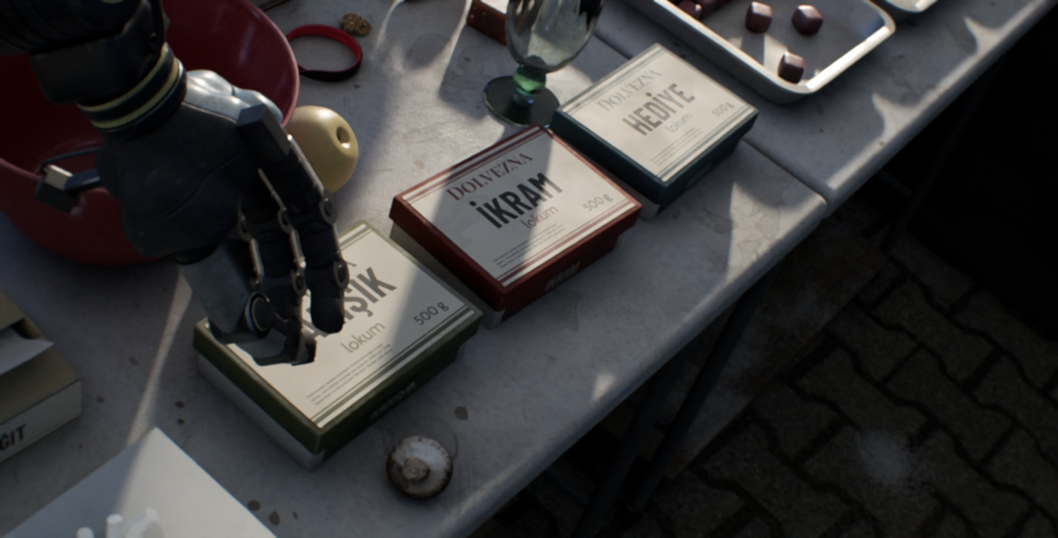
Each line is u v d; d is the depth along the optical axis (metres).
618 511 1.956
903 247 2.570
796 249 2.343
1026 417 2.323
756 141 1.414
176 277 1.074
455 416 1.050
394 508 0.975
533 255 1.122
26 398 0.895
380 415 1.023
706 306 1.213
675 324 1.185
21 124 1.099
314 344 0.842
